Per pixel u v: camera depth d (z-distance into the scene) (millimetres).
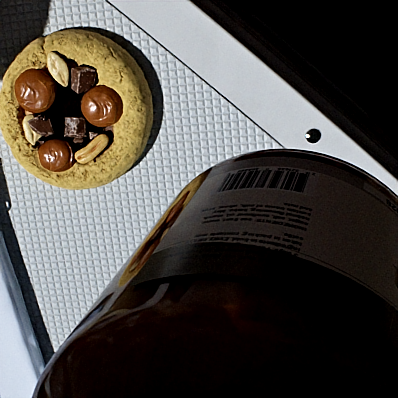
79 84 311
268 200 123
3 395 377
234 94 326
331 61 1138
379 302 103
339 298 98
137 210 347
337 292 99
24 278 363
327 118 327
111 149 322
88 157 321
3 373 372
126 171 332
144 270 109
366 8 1106
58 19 318
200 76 324
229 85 325
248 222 115
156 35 319
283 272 100
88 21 318
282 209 119
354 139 337
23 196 348
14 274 355
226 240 109
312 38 1128
